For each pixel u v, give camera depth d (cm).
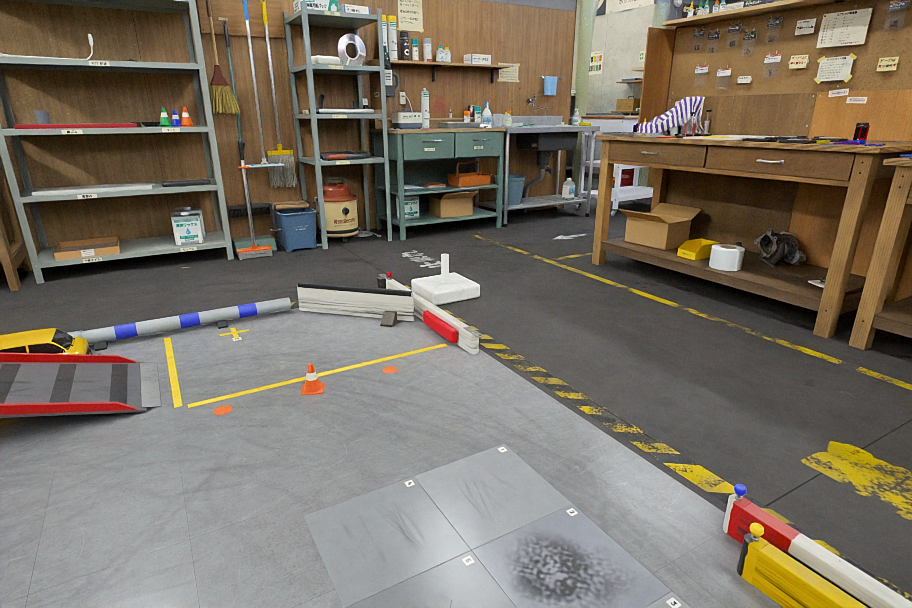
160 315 261.0
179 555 118.6
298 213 372.4
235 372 202.8
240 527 126.6
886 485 139.6
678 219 326.6
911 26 232.7
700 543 121.1
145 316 259.8
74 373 188.4
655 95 338.6
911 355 213.9
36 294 292.7
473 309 266.7
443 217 438.3
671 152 281.1
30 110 321.5
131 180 357.6
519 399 182.5
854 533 123.8
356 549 120.0
